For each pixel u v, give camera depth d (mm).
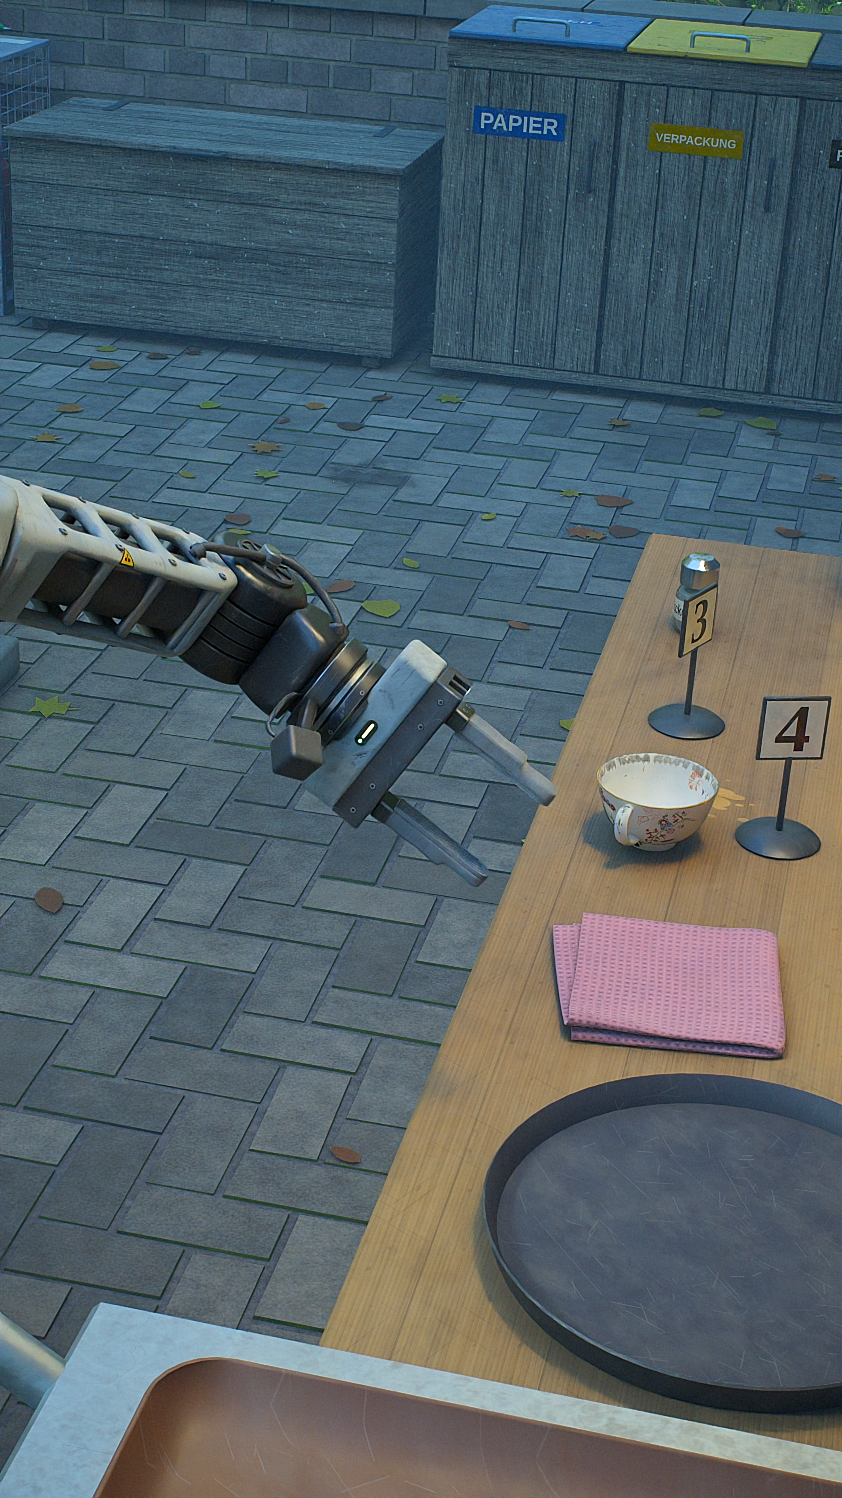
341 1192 2825
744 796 1889
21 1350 955
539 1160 1400
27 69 6655
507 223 5848
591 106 5672
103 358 6096
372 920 3448
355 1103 3005
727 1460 902
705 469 5498
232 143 6009
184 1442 917
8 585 1211
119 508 5033
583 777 1906
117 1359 968
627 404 5964
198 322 6163
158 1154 2884
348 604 4586
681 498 5293
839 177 5604
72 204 6103
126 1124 2933
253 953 3338
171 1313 2606
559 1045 1532
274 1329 2587
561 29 5765
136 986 3237
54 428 5527
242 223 6014
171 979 3259
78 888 3486
